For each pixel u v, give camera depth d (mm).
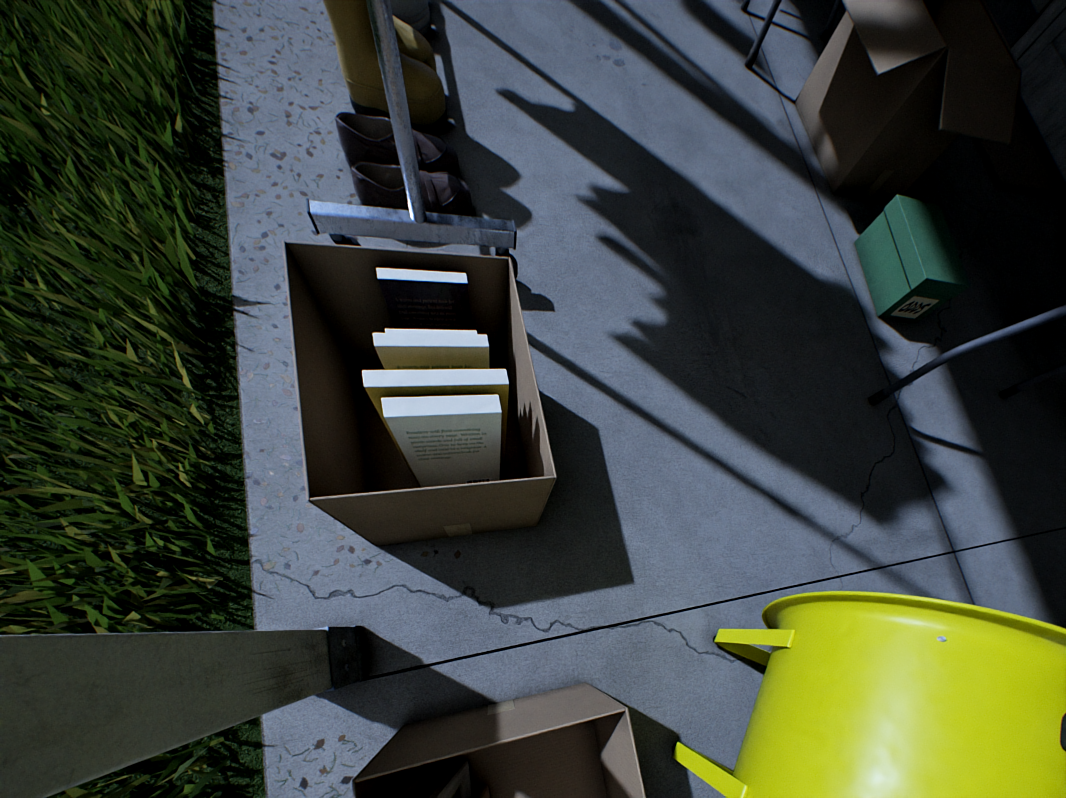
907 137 977
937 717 339
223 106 676
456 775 493
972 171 1323
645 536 701
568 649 622
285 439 583
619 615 656
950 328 1087
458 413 405
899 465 912
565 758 580
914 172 1078
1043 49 1439
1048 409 1123
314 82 733
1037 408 1109
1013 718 322
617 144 907
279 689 334
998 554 932
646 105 964
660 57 1021
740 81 1090
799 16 1254
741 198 979
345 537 575
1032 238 1327
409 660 561
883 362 980
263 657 319
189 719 235
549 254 786
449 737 432
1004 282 1216
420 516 483
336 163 708
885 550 842
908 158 1033
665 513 722
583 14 979
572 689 577
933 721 339
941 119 843
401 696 548
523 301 745
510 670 593
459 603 595
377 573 575
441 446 467
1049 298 1266
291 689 352
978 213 1270
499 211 778
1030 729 317
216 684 262
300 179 682
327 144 711
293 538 557
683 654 670
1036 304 1236
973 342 748
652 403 770
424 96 716
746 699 682
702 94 1032
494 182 790
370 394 394
